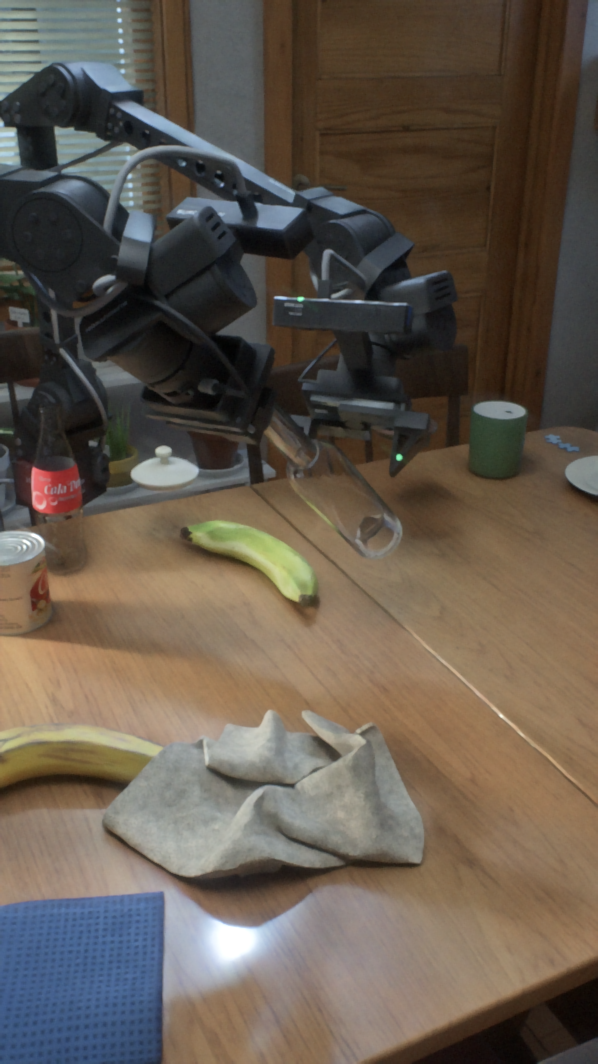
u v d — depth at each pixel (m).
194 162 1.092
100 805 0.906
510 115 2.943
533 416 3.314
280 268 2.713
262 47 2.476
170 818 0.871
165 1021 0.712
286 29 2.468
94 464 1.454
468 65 2.833
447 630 1.167
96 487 1.478
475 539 1.370
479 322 3.196
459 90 2.842
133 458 2.320
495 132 2.949
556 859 0.851
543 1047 1.541
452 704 1.042
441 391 1.726
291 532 1.386
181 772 0.904
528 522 1.417
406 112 2.799
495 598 1.232
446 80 2.813
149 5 2.361
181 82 2.410
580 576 1.281
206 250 0.686
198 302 0.702
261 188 1.052
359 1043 0.698
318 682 1.075
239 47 2.452
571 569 1.297
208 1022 0.712
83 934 0.770
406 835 0.859
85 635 1.154
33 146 1.228
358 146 2.787
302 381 1.069
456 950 0.768
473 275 3.111
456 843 0.867
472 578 1.275
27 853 0.854
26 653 1.121
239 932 0.782
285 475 2.985
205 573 1.283
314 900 0.810
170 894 0.815
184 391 0.761
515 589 1.251
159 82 2.431
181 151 0.720
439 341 1.001
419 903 0.808
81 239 0.688
